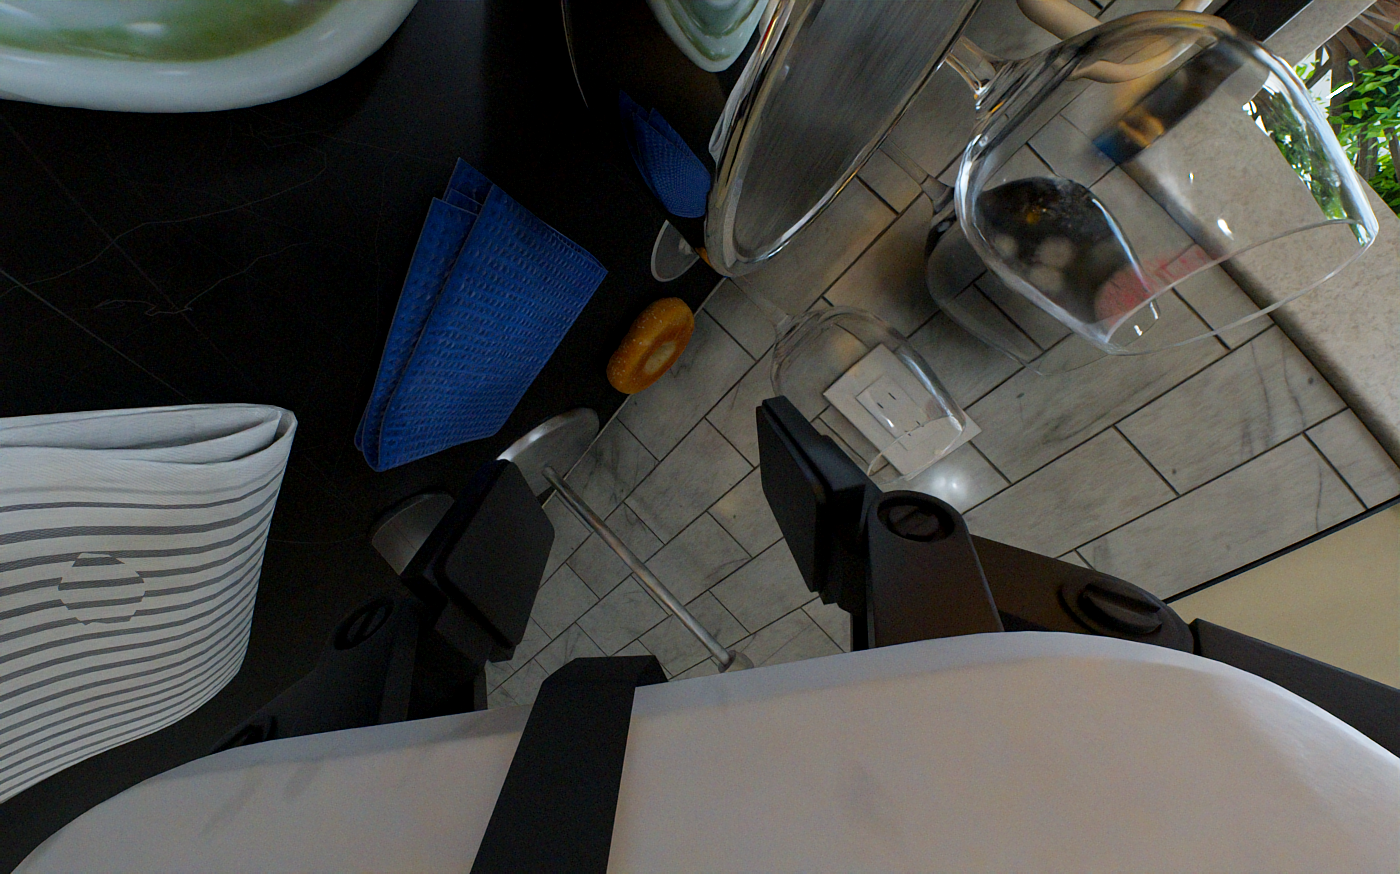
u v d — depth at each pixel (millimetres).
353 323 101
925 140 233
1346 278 174
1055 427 254
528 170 105
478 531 69
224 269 70
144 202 54
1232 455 221
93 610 90
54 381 61
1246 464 220
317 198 73
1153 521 247
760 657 413
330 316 94
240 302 76
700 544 396
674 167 66
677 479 382
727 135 54
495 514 76
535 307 139
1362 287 172
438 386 132
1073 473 258
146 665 115
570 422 272
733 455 352
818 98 64
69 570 78
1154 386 227
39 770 116
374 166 76
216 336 77
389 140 75
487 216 93
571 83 94
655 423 372
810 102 63
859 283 272
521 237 107
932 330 264
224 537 97
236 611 133
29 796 128
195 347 76
